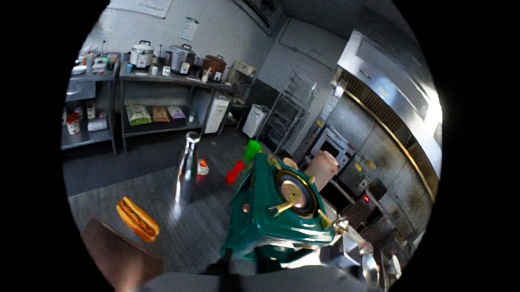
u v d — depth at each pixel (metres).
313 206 0.293
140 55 0.838
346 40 1.890
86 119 0.678
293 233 0.208
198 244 0.305
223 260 0.079
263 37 2.574
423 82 0.515
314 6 1.579
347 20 1.339
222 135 2.581
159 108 1.584
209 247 0.315
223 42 2.007
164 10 0.945
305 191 0.337
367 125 1.999
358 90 1.852
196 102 2.178
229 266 0.078
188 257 0.259
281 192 0.282
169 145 1.638
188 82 1.323
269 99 3.258
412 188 1.292
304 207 0.314
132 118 1.118
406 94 0.759
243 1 1.609
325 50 2.240
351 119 2.201
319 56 2.352
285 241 0.205
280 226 0.209
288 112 3.023
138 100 1.458
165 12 0.975
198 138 0.289
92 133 0.680
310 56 2.472
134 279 0.071
